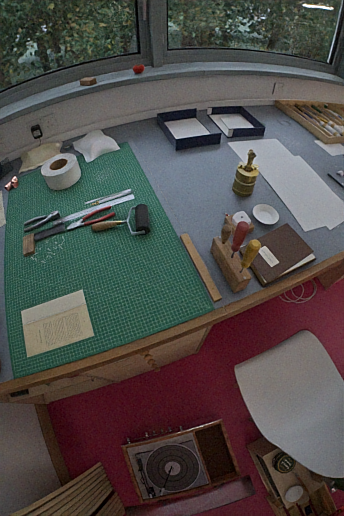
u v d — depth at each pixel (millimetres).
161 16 787
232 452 1008
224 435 1057
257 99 1284
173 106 1180
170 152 1008
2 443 701
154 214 815
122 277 696
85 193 876
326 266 717
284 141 1093
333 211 839
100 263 719
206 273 689
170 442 1062
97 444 1132
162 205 840
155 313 642
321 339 1432
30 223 807
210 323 656
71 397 1266
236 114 1222
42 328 614
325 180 943
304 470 806
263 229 789
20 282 685
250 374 923
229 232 612
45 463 904
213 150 1019
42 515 423
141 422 1210
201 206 838
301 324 1492
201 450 1073
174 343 881
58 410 1219
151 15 748
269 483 886
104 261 723
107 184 899
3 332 605
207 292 675
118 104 1066
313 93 1341
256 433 1162
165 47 962
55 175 830
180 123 1144
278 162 983
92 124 1092
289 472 812
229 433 1171
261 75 1088
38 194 886
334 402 812
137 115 1147
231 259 644
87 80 866
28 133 984
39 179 937
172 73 960
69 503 594
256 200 858
